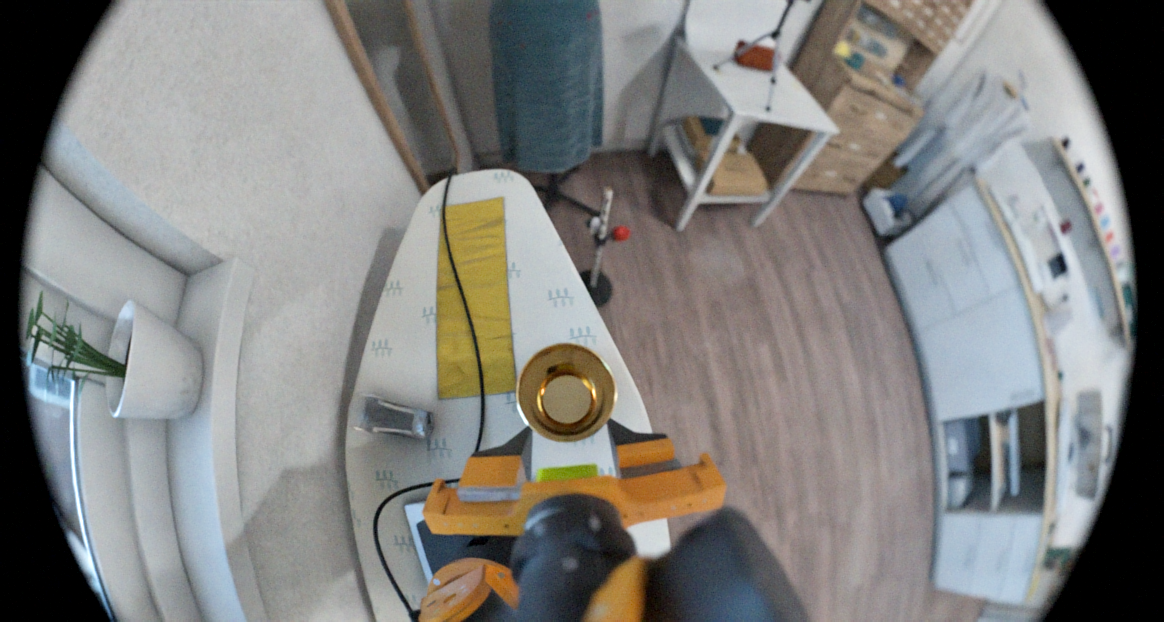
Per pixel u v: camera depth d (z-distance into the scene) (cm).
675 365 125.9
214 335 16.4
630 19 93.1
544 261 39.4
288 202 29.1
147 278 12.2
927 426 113.2
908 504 98.0
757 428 117.1
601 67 82.7
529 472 21.5
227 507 12.7
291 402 27.4
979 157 67.4
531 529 13.0
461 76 107.8
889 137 107.2
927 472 103.2
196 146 13.2
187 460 12.2
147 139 7.1
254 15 13.9
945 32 43.4
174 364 11.7
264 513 18.2
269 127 23.4
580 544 12.0
